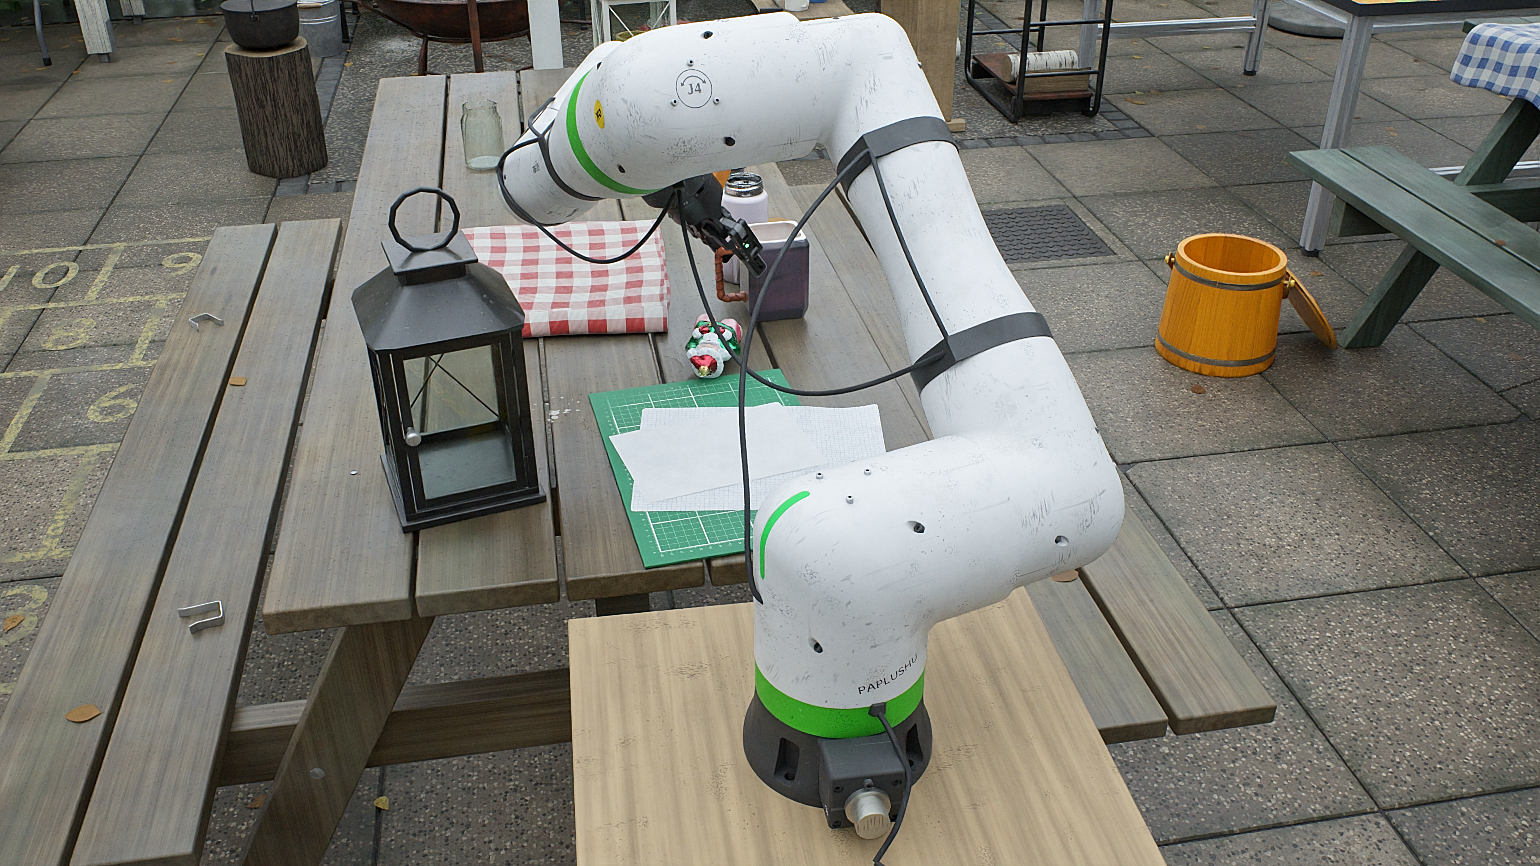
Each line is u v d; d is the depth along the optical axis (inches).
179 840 55.69
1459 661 91.14
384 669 60.62
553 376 65.55
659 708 44.83
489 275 53.97
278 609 50.09
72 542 104.06
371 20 243.52
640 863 39.19
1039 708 44.71
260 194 168.35
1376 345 131.11
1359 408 120.78
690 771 42.35
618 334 69.41
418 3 169.26
